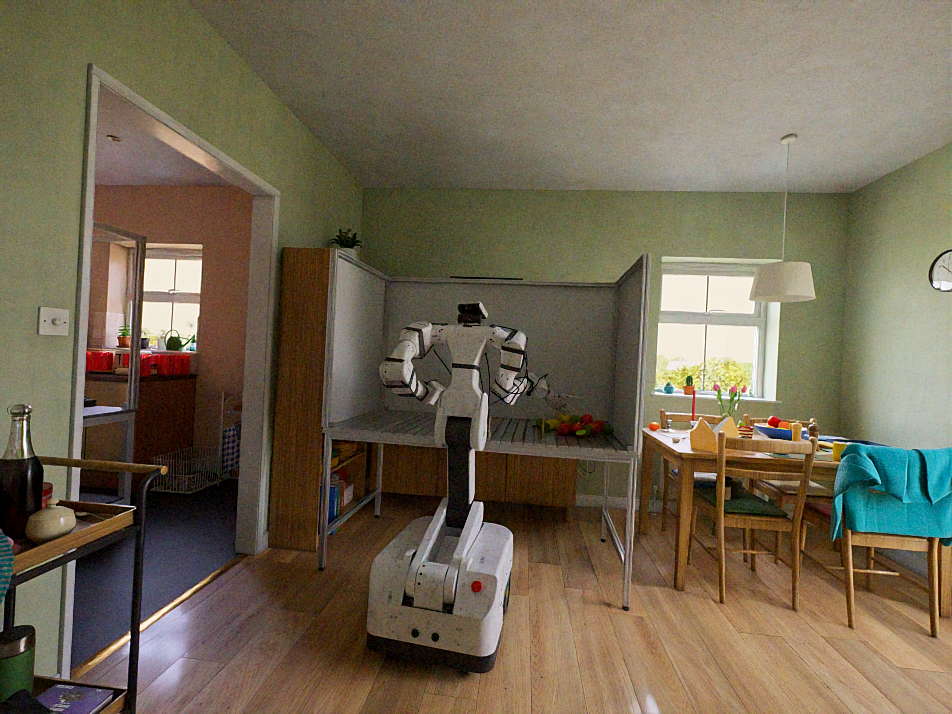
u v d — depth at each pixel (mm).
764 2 1706
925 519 2044
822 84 2174
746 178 3290
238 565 2393
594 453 2159
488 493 3286
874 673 1782
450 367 3144
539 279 3705
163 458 3627
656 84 2239
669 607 2191
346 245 3196
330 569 2399
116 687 1231
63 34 1369
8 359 1266
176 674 1589
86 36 1439
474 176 3504
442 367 3153
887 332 3039
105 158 3514
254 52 2148
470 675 1658
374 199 3856
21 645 1169
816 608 2250
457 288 3142
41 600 1387
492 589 1648
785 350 3503
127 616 1906
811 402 3481
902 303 2930
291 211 2724
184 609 1977
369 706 1490
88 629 1809
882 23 1779
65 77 1381
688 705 1564
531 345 3062
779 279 2567
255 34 2023
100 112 2797
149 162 3550
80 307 1447
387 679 1617
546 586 2334
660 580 2460
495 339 2009
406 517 3208
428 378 3167
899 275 2964
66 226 1406
